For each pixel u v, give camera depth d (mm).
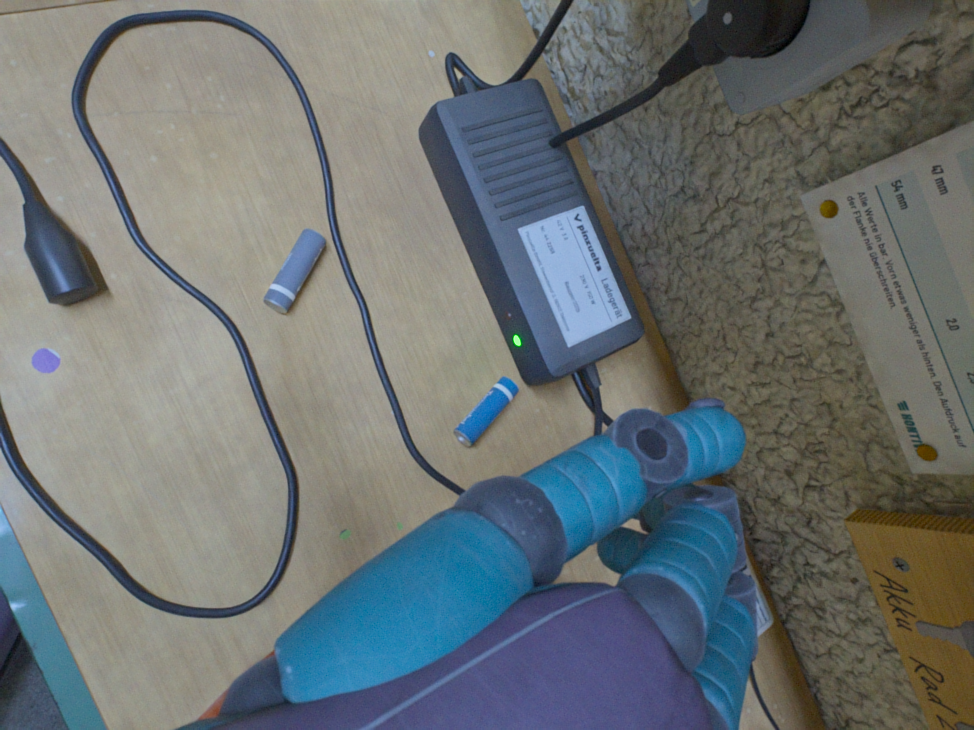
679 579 106
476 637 87
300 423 350
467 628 87
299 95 371
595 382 395
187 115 347
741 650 124
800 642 468
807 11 254
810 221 328
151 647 308
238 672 322
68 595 298
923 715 399
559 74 449
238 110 359
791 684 466
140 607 308
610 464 119
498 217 364
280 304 340
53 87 323
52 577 296
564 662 85
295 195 366
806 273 348
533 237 371
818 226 326
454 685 80
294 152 369
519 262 365
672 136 388
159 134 340
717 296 406
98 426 311
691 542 118
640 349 451
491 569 95
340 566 349
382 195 387
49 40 325
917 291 297
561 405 419
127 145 333
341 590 93
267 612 331
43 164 317
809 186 327
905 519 341
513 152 374
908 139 281
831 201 314
